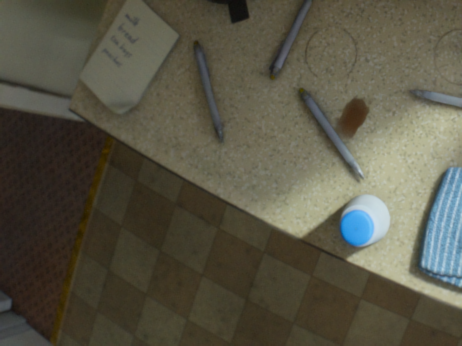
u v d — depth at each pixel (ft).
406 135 2.544
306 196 2.514
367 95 2.580
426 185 2.503
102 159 5.556
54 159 5.582
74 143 5.605
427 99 2.567
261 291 5.282
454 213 2.446
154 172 5.518
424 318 5.186
